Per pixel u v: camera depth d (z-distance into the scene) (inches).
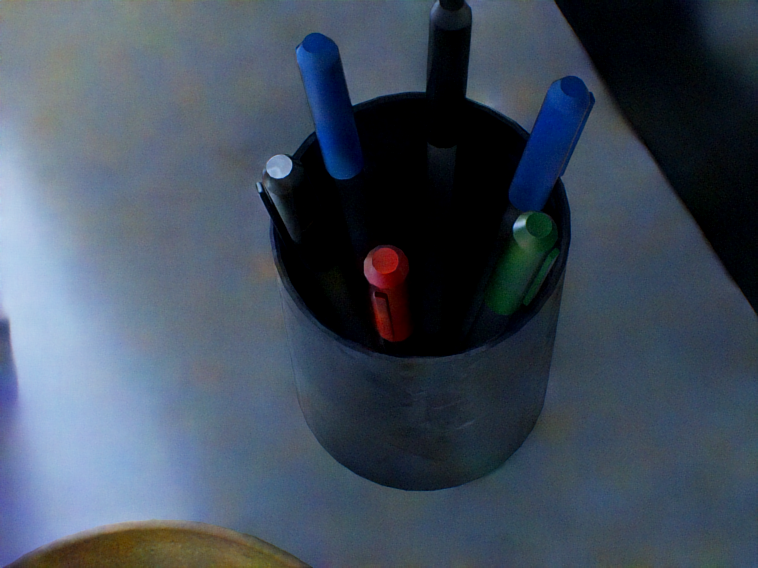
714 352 21.56
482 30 23.52
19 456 21.22
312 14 23.69
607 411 21.28
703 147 26.62
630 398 21.34
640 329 21.71
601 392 21.38
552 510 20.79
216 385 21.54
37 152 22.93
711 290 21.90
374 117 18.85
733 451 21.03
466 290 21.80
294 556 19.61
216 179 22.70
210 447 21.21
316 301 21.45
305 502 20.90
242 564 19.90
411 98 18.66
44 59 23.50
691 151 27.13
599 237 22.23
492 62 23.32
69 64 23.46
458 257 21.82
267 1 23.79
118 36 23.62
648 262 22.07
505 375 18.38
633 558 20.53
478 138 19.10
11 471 21.15
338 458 20.82
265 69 23.36
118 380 21.59
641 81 27.82
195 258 22.25
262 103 23.15
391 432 19.19
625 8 27.15
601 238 22.23
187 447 21.22
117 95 23.25
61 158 22.88
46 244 22.38
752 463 20.97
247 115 23.08
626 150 22.73
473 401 18.56
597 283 21.97
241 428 21.30
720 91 25.16
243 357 21.68
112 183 22.71
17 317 21.97
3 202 22.64
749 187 25.66
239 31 23.61
